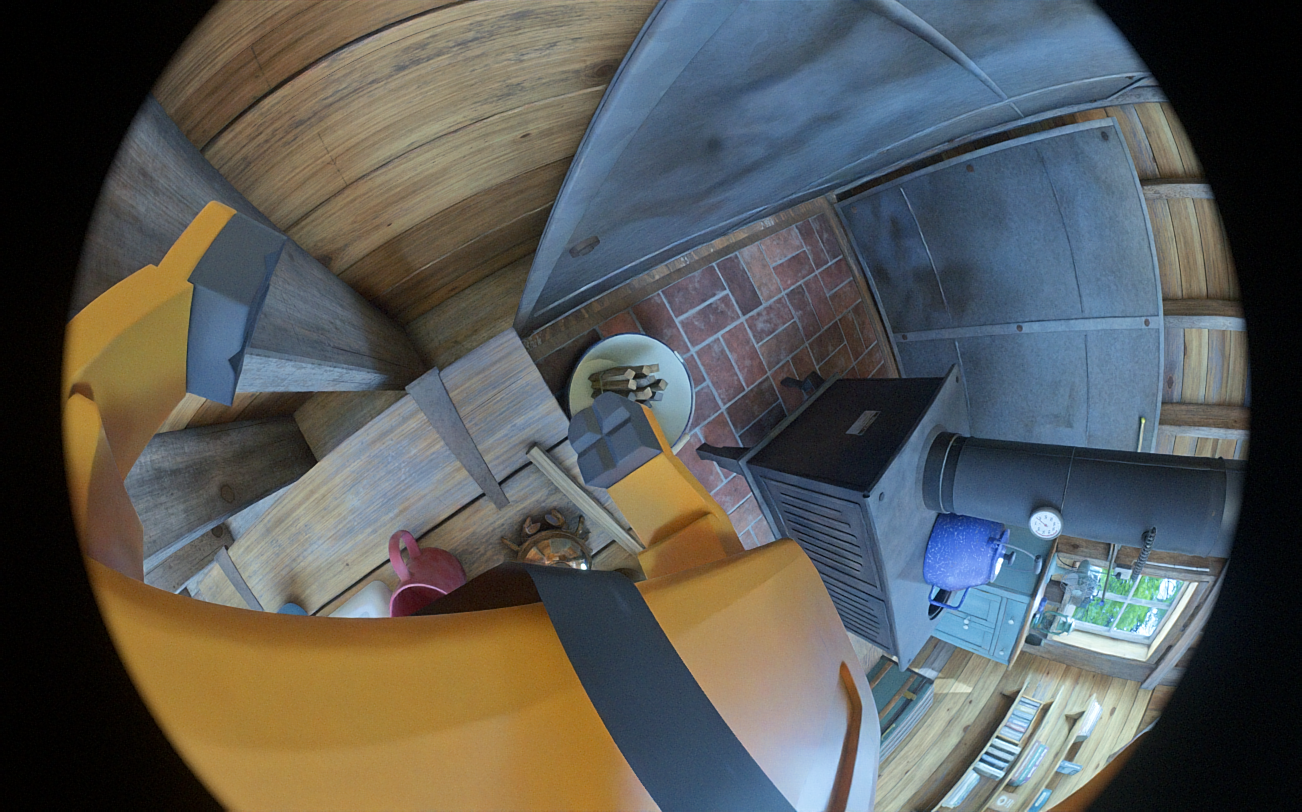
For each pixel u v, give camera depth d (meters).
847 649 0.083
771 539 1.246
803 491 0.744
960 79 0.160
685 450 1.096
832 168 0.550
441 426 0.384
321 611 0.307
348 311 0.349
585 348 0.971
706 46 0.086
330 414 0.675
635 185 0.218
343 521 0.333
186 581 0.254
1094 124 0.250
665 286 1.055
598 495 0.463
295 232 0.220
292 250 0.217
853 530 0.665
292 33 0.050
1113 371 0.567
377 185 0.264
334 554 0.324
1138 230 0.290
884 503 0.562
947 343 1.210
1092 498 0.277
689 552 0.083
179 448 0.207
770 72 0.119
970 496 0.508
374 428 0.353
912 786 0.993
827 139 0.298
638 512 0.093
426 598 0.370
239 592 0.240
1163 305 0.309
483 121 0.282
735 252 1.154
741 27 0.078
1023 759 0.543
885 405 0.774
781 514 0.895
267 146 0.111
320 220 0.239
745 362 1.173
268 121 0.094
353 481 0.341
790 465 0.791
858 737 0.052
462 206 0.435
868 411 0.795
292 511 0.301
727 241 1.143
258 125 0.089
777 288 1.222
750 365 1.181
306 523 0.309
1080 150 0.358
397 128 0.210
